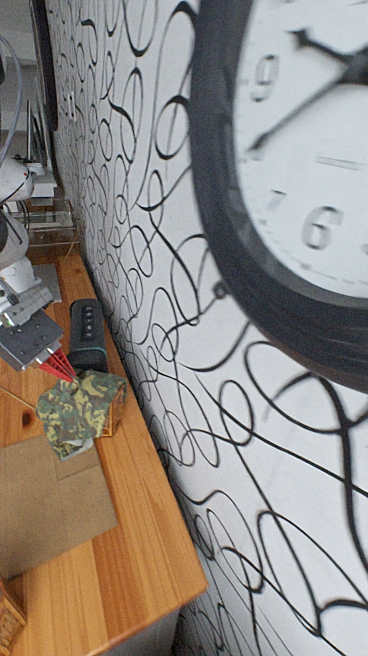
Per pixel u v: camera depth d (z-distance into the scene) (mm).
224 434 353
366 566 191
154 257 480
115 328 955
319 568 235
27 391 656
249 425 297
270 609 321
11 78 2345
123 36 442
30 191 871
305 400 223
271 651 336
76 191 1327
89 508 466
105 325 884
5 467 508
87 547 427
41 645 343
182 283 393
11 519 444
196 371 399
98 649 345
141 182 478
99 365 638
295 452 239
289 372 230
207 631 571
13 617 326
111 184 675
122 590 391
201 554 520
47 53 1314
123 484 506
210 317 336
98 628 359
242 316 277
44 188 1771
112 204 699
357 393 177
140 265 563
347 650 220
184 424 483
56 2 978
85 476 507
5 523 440
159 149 388
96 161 793
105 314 1113
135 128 461
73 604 375
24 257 983
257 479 300
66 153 1464
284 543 275
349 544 202
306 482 232
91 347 644
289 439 243
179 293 408
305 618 264
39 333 541
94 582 395
